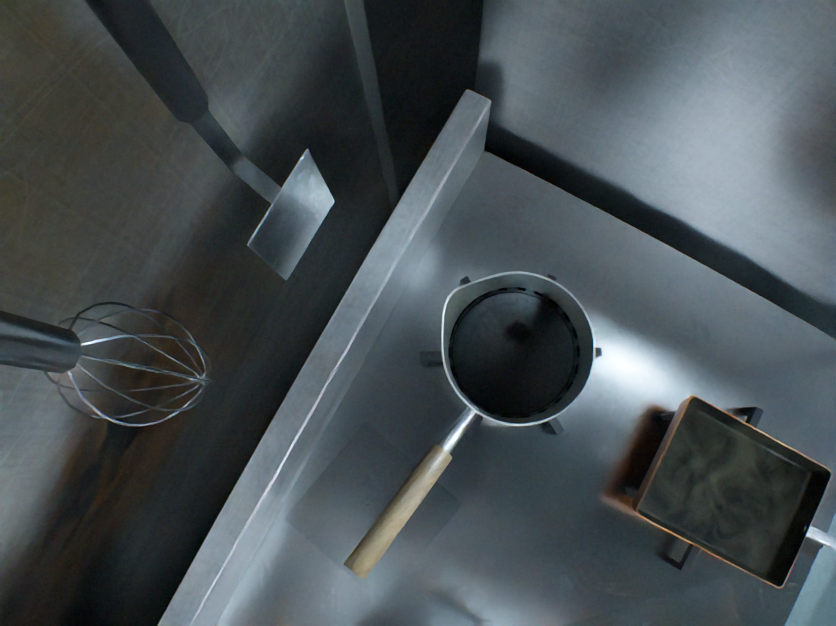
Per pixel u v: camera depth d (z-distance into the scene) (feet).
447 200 2.228
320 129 1.887
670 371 2.272
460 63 3.022
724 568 2.140
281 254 1.454
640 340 2.294
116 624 2.327
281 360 2.744
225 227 1.635
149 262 1.371
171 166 1.268
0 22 0.726
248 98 1.413
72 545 1.655
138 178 1.183
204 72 1.206
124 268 1.289
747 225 2.043
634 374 2.272
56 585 1.666
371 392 2.271
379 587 2.147
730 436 2.088
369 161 2.494
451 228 2.379
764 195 1.832
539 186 2.406
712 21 1.326
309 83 1.660
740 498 2.049
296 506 2.200
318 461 2.229
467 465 2.221
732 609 2.112
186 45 1.110
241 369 2.309
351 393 2.271
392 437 2.241
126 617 2.407
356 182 2.477
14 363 0.780
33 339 0.791
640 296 2.324
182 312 1.643
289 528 2.187
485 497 2.200
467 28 2.813
